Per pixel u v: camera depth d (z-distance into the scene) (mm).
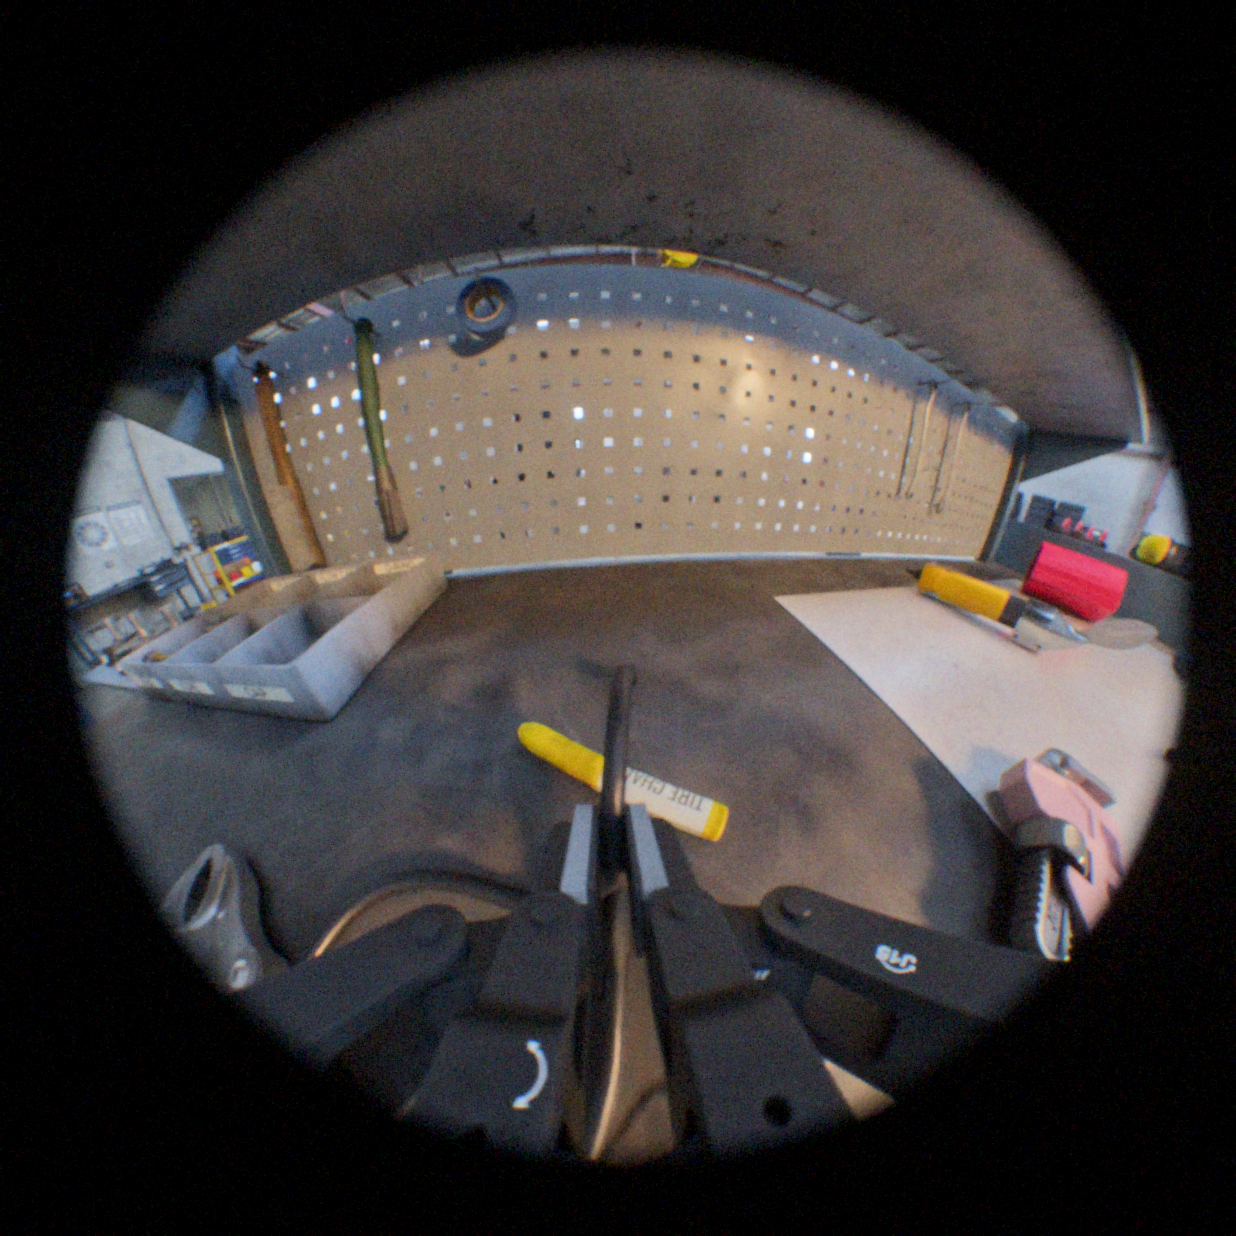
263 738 101
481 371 252
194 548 1754
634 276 218
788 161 67
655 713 154
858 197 76
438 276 4670
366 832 78
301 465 246
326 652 129
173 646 120
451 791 105
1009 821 58
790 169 72
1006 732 97
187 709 96
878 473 372
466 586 315
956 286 113
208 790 61
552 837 59
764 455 347
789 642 209
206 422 139
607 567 358
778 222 124
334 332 179
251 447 207
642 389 291
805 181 78
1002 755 87
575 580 322
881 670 168
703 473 352
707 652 202
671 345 266
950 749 102
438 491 313
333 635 137
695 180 96
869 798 94
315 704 116
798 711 147
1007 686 128
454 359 238
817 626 226
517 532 358
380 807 90
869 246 118
